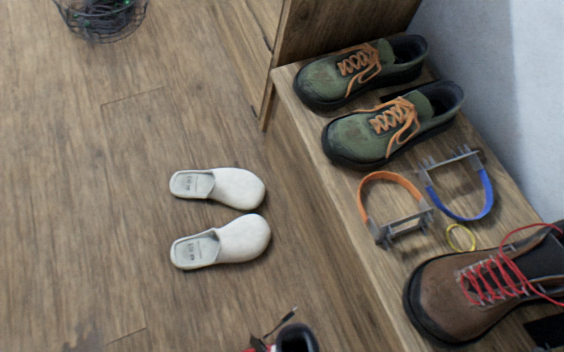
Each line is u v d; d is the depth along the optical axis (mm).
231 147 1577
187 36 1828
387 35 1349
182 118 1632
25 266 1367
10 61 1749
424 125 1061
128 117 1630
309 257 1394
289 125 1250
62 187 1493
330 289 1254
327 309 1322
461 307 866
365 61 1125
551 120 994
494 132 1145
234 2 1493
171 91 1694
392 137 1042
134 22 1763
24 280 1348
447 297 873
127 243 1405
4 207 1457
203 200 1478
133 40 1812
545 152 1028
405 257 972
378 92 1184
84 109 1645
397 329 904
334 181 1055
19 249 1392
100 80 1711
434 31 1255
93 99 1667
